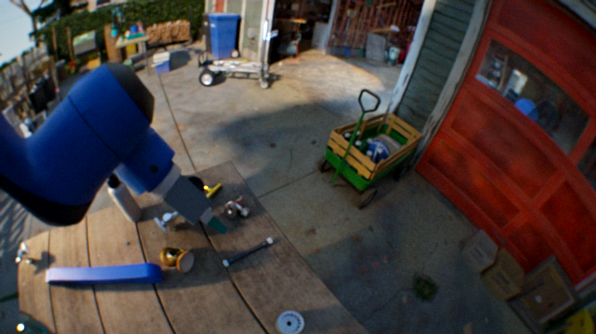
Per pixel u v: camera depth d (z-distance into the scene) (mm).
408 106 1728
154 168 223
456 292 1027
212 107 2298
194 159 1646
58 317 150
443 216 1568
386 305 988
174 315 264
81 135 110
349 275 1130
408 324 887
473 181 1474
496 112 1134
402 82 1666
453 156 1599
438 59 1322
